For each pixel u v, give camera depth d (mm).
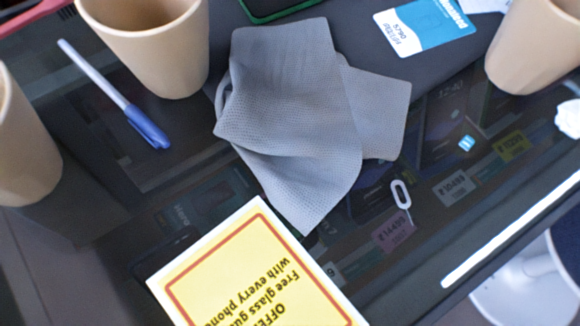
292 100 332
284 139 312
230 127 298
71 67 353
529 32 300
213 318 275
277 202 304
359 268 294
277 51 361
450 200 319
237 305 279
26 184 271
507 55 332
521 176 331
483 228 311
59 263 286
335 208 312
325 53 362
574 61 303
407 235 306
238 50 346
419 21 389
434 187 323
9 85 228
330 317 279
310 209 294
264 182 303
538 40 297
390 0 400
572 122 332
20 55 355
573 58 299
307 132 324
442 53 376
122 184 312
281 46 365
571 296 1184
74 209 302
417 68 367
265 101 315
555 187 328
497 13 399
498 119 352
